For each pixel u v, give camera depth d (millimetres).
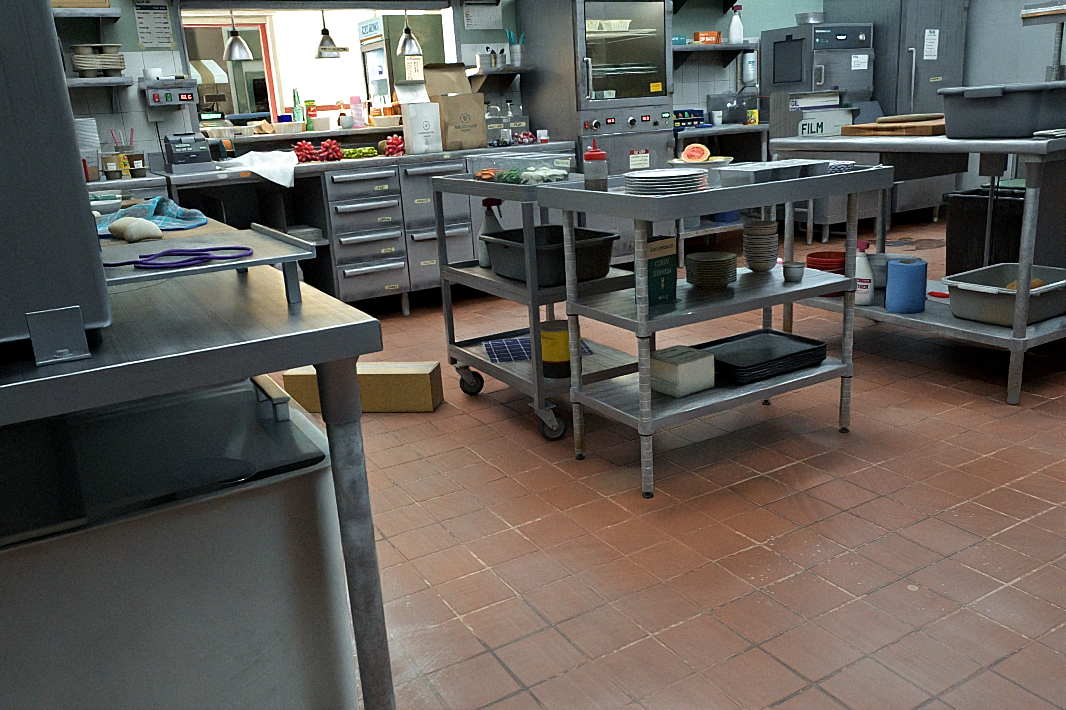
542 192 2685
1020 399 3146
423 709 1709
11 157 852
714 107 6552
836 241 6583
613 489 2623
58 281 895
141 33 4592
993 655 1766
